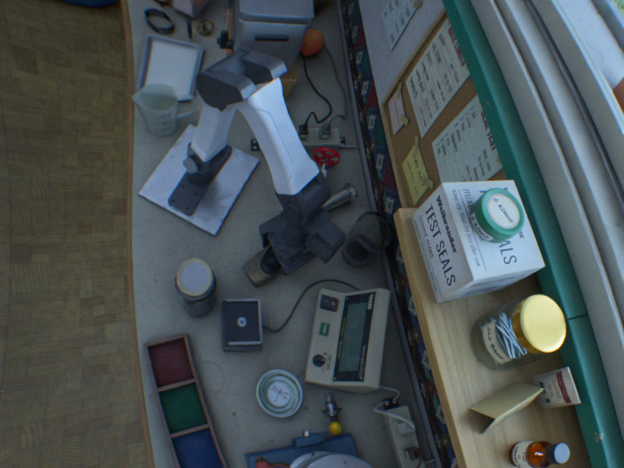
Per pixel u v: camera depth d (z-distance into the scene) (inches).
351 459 26.70
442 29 28.78
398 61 35.66
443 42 28.84
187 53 36.39
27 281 49.10
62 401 46.97
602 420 19.68
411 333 38.11
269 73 21.81
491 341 19.42
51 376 47.23
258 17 29.68
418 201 33.90
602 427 19.55
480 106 26.20
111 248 55.08
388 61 37.29
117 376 50.66
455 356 20.36
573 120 22.30
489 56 24.41
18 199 51.53
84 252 52.98
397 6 34.93
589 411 19.81
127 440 48.92
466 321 21.27
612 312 19.94
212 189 34.22
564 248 21.94
